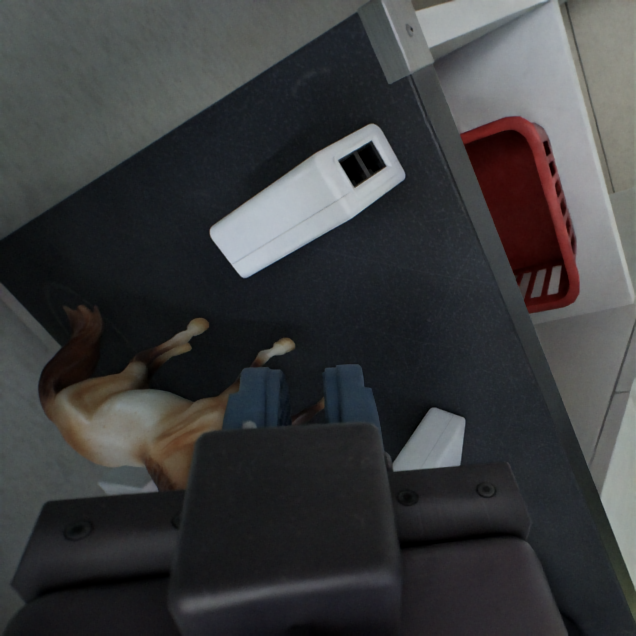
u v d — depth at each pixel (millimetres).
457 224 292
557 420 369
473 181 294
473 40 553
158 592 95
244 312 393
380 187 263
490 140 622
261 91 280
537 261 700
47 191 512
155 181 342
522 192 649
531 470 401
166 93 617
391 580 81
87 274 424
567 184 628
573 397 584
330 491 89
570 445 386
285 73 270
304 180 241
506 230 687
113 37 572
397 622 90
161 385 492
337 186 240
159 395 339
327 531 83
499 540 114
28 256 434
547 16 532
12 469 475
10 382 478
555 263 684
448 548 110
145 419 328
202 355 443
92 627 89
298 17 795
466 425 393
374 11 239
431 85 265
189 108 640
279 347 391
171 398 341
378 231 312
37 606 90
